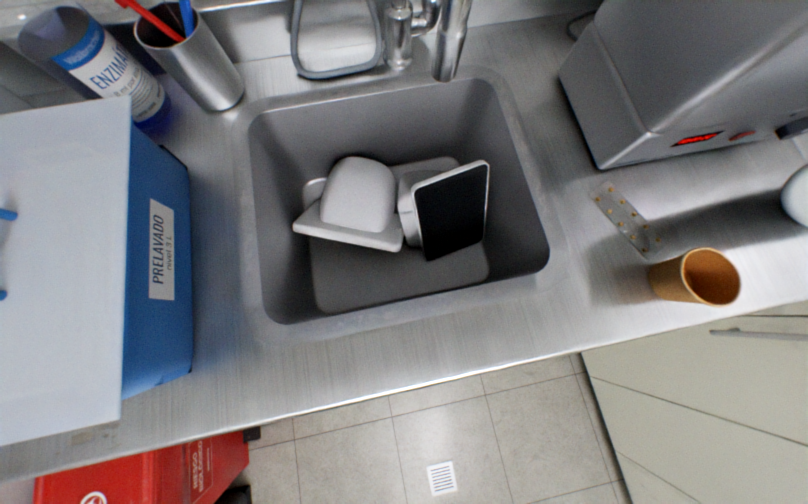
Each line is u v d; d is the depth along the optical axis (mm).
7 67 418
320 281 615
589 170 440
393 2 397
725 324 617
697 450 735
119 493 662
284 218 526
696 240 413
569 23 506
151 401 353
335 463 1109
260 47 466
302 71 468
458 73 481
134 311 285
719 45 259
